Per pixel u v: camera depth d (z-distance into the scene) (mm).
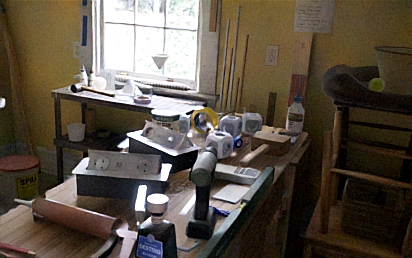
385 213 1659
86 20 2887
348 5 2265
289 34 2419
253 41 2508
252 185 1258
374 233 1705
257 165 1550
